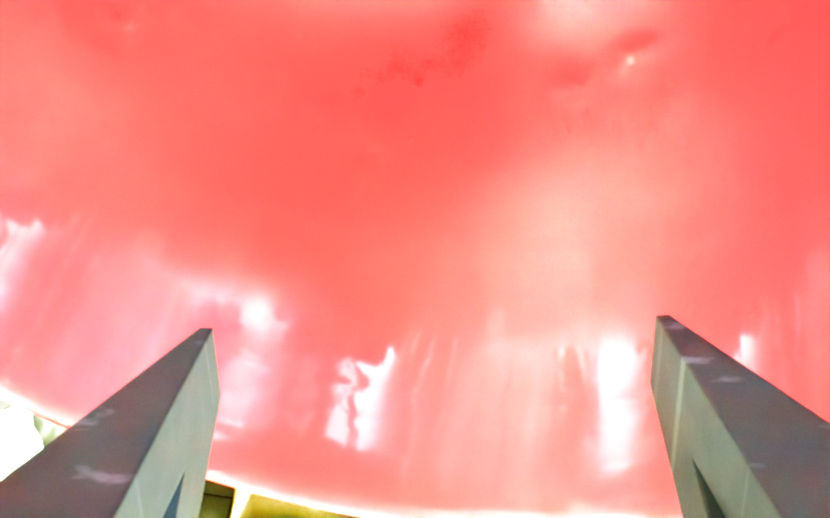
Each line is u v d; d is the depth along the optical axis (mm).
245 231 405
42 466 141
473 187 402
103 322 389
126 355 390
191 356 162
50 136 387
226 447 388
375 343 397
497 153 402
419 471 382
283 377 395
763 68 351
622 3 386
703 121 366
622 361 367
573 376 374
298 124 411
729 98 360
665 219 370
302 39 412
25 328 380
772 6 348
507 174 400
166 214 400
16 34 379
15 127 381
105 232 393
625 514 351
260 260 404
